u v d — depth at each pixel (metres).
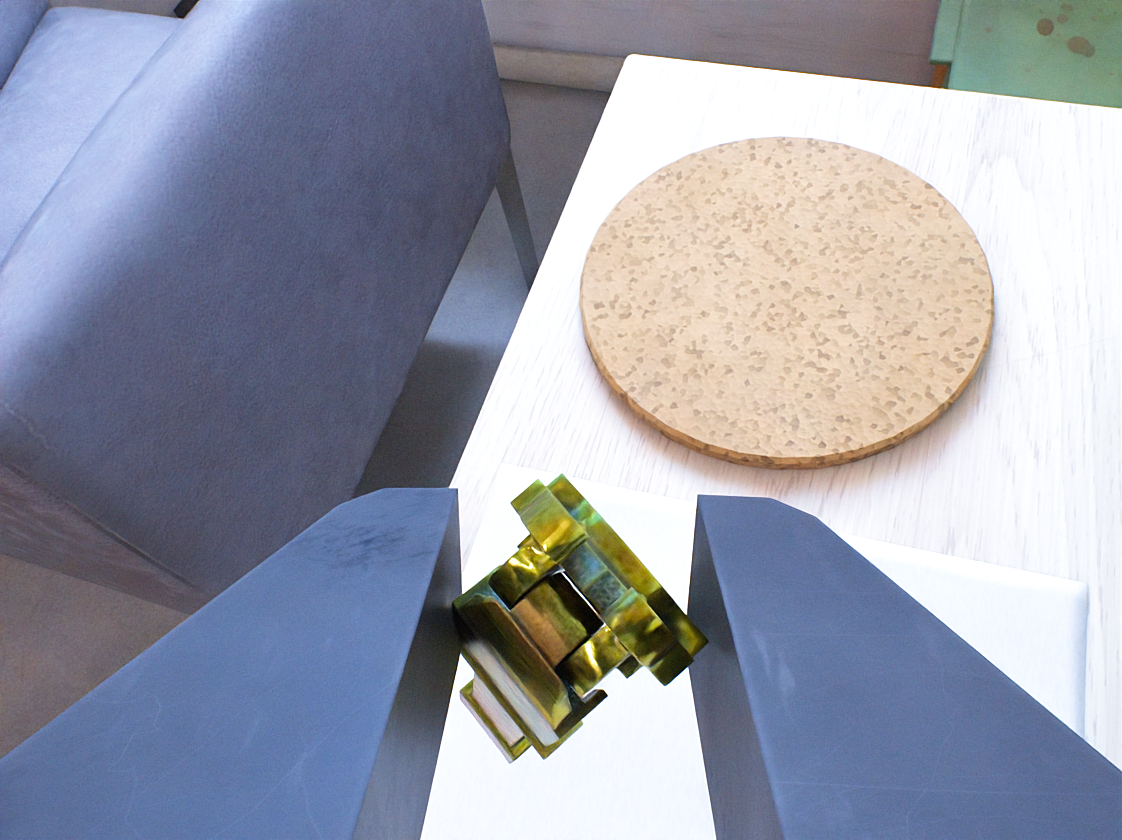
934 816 0.067
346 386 0.814
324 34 0.670
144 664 0.082
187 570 0.654
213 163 0.586
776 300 0.390
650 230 0.419
